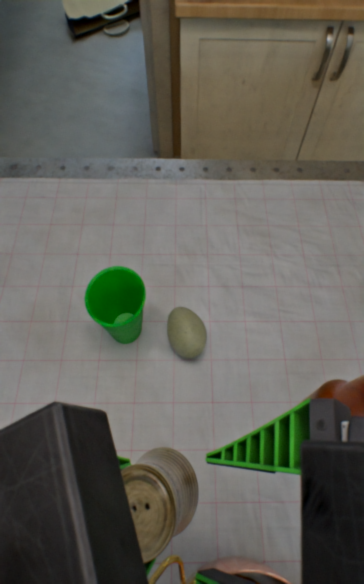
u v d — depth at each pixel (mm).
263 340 545
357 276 598
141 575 98
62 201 654
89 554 79
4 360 524
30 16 2408
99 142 1906
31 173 683
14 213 640
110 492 100
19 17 2400
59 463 86
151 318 557
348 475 79
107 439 111
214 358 532
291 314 565
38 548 81
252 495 455
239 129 1147
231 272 596
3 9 2438
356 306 574
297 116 1104
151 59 1404
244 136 1170
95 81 2125
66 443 88
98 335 543
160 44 1298
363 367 530
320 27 894
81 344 537
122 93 2083
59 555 79
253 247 619
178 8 831
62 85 2103
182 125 1127
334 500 81
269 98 1058
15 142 1893
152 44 1313
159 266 599
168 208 652
